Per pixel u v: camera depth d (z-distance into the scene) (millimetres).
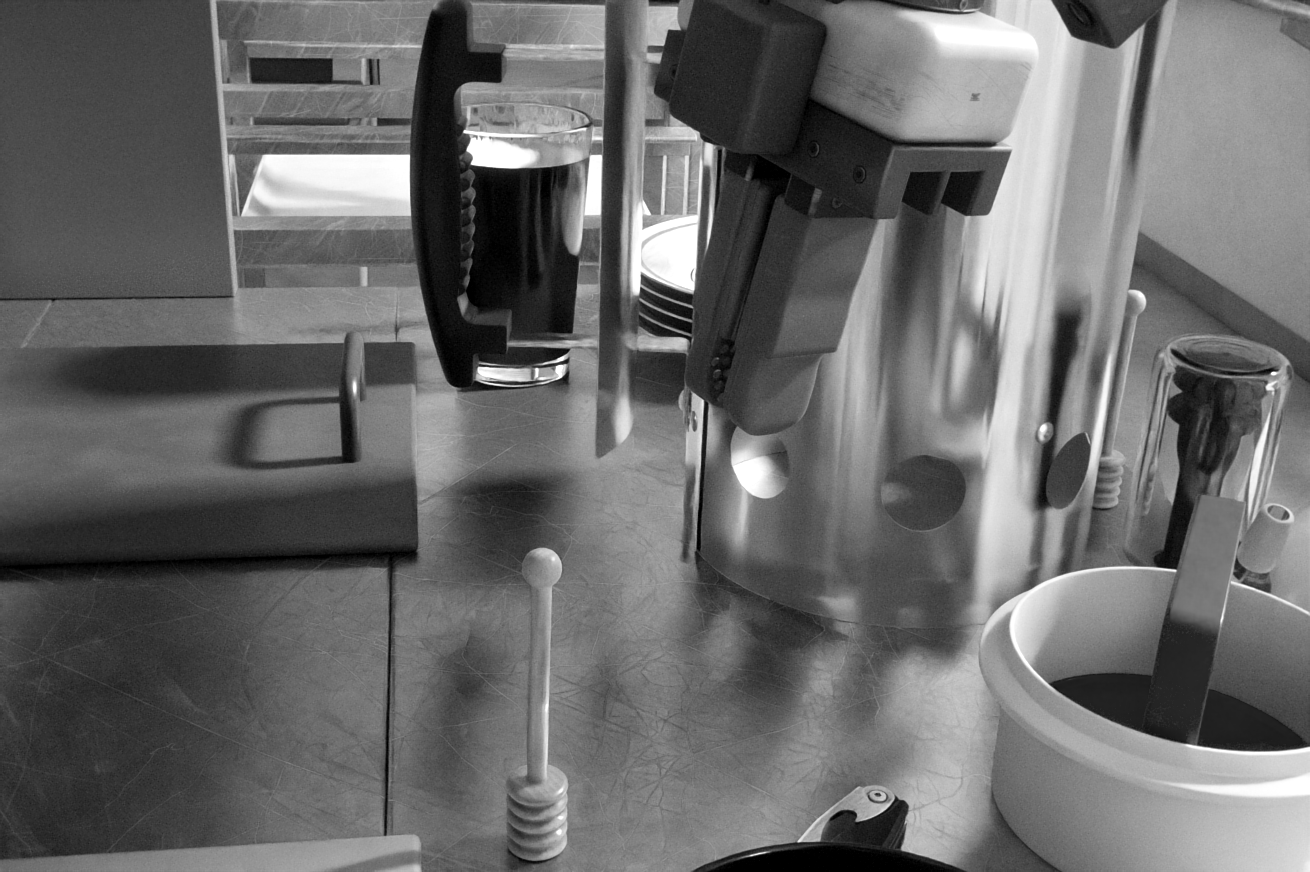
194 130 966
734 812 533
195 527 698
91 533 689
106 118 956
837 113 401
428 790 538
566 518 735
